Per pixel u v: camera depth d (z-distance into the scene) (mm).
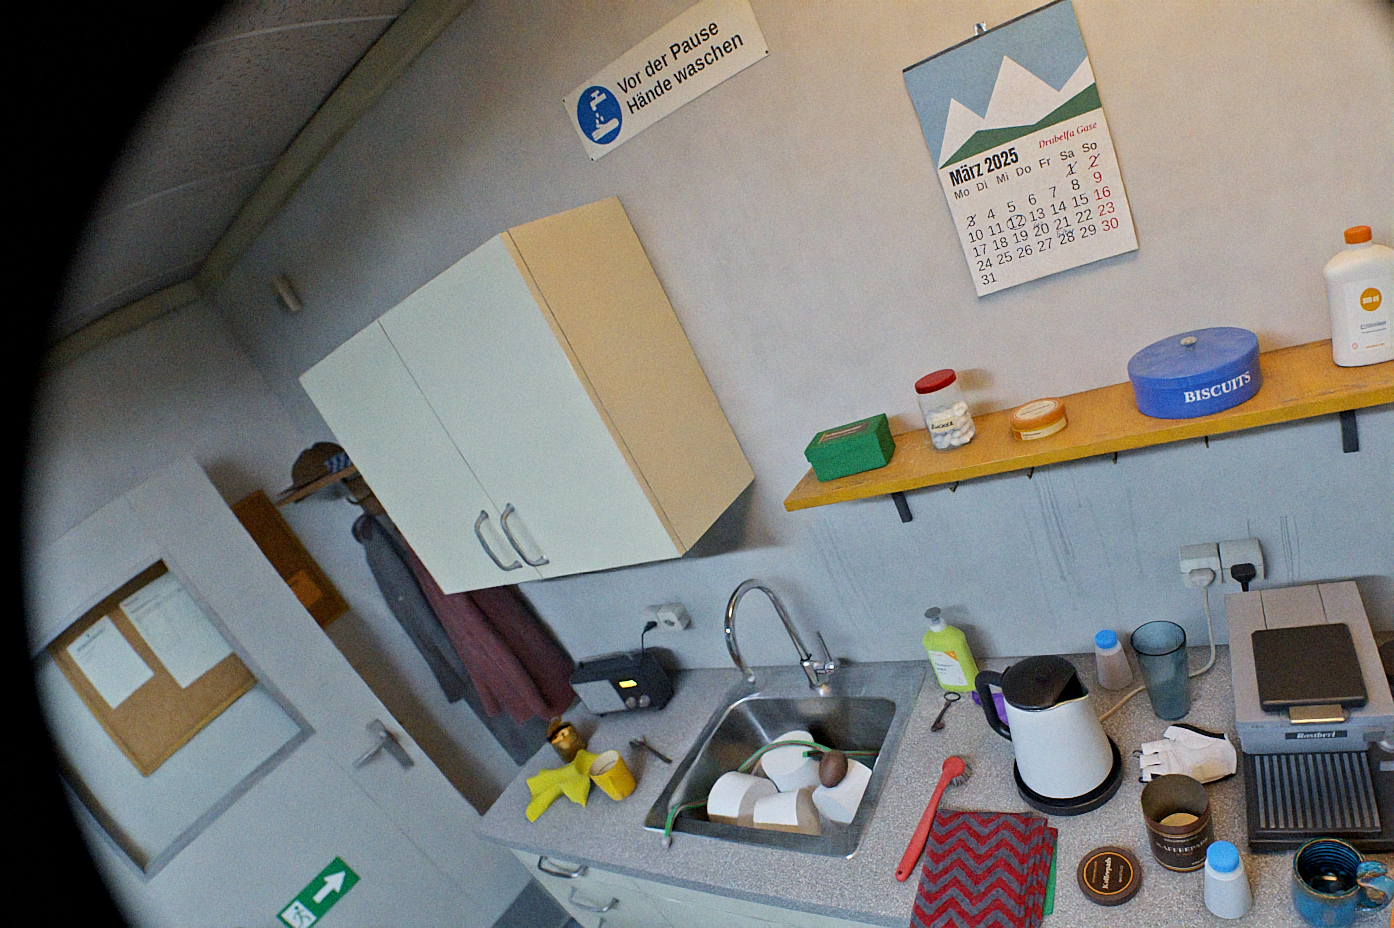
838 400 1271
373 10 1055
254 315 1862
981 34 859
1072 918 922
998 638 1437
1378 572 1042
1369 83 715
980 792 1180
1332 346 871
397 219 1443
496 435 1239
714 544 1617
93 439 1592
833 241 1110
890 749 1353
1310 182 808
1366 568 1048
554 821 1579
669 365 1268
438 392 1238
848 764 1420
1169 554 1181
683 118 1087
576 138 1177
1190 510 1122
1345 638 803
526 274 1021
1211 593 1188
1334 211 813
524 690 1930
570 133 1176
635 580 1812
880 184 1032
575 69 1105
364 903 1930
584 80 1110
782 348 1257
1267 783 916
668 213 1194
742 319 1256
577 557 1346
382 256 1523
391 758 2045
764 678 1730
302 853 1814
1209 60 781
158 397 1756
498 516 1376
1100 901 915
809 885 1155
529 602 2082
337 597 2133
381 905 1969
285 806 1795
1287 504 1049
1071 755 1029
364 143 1360
